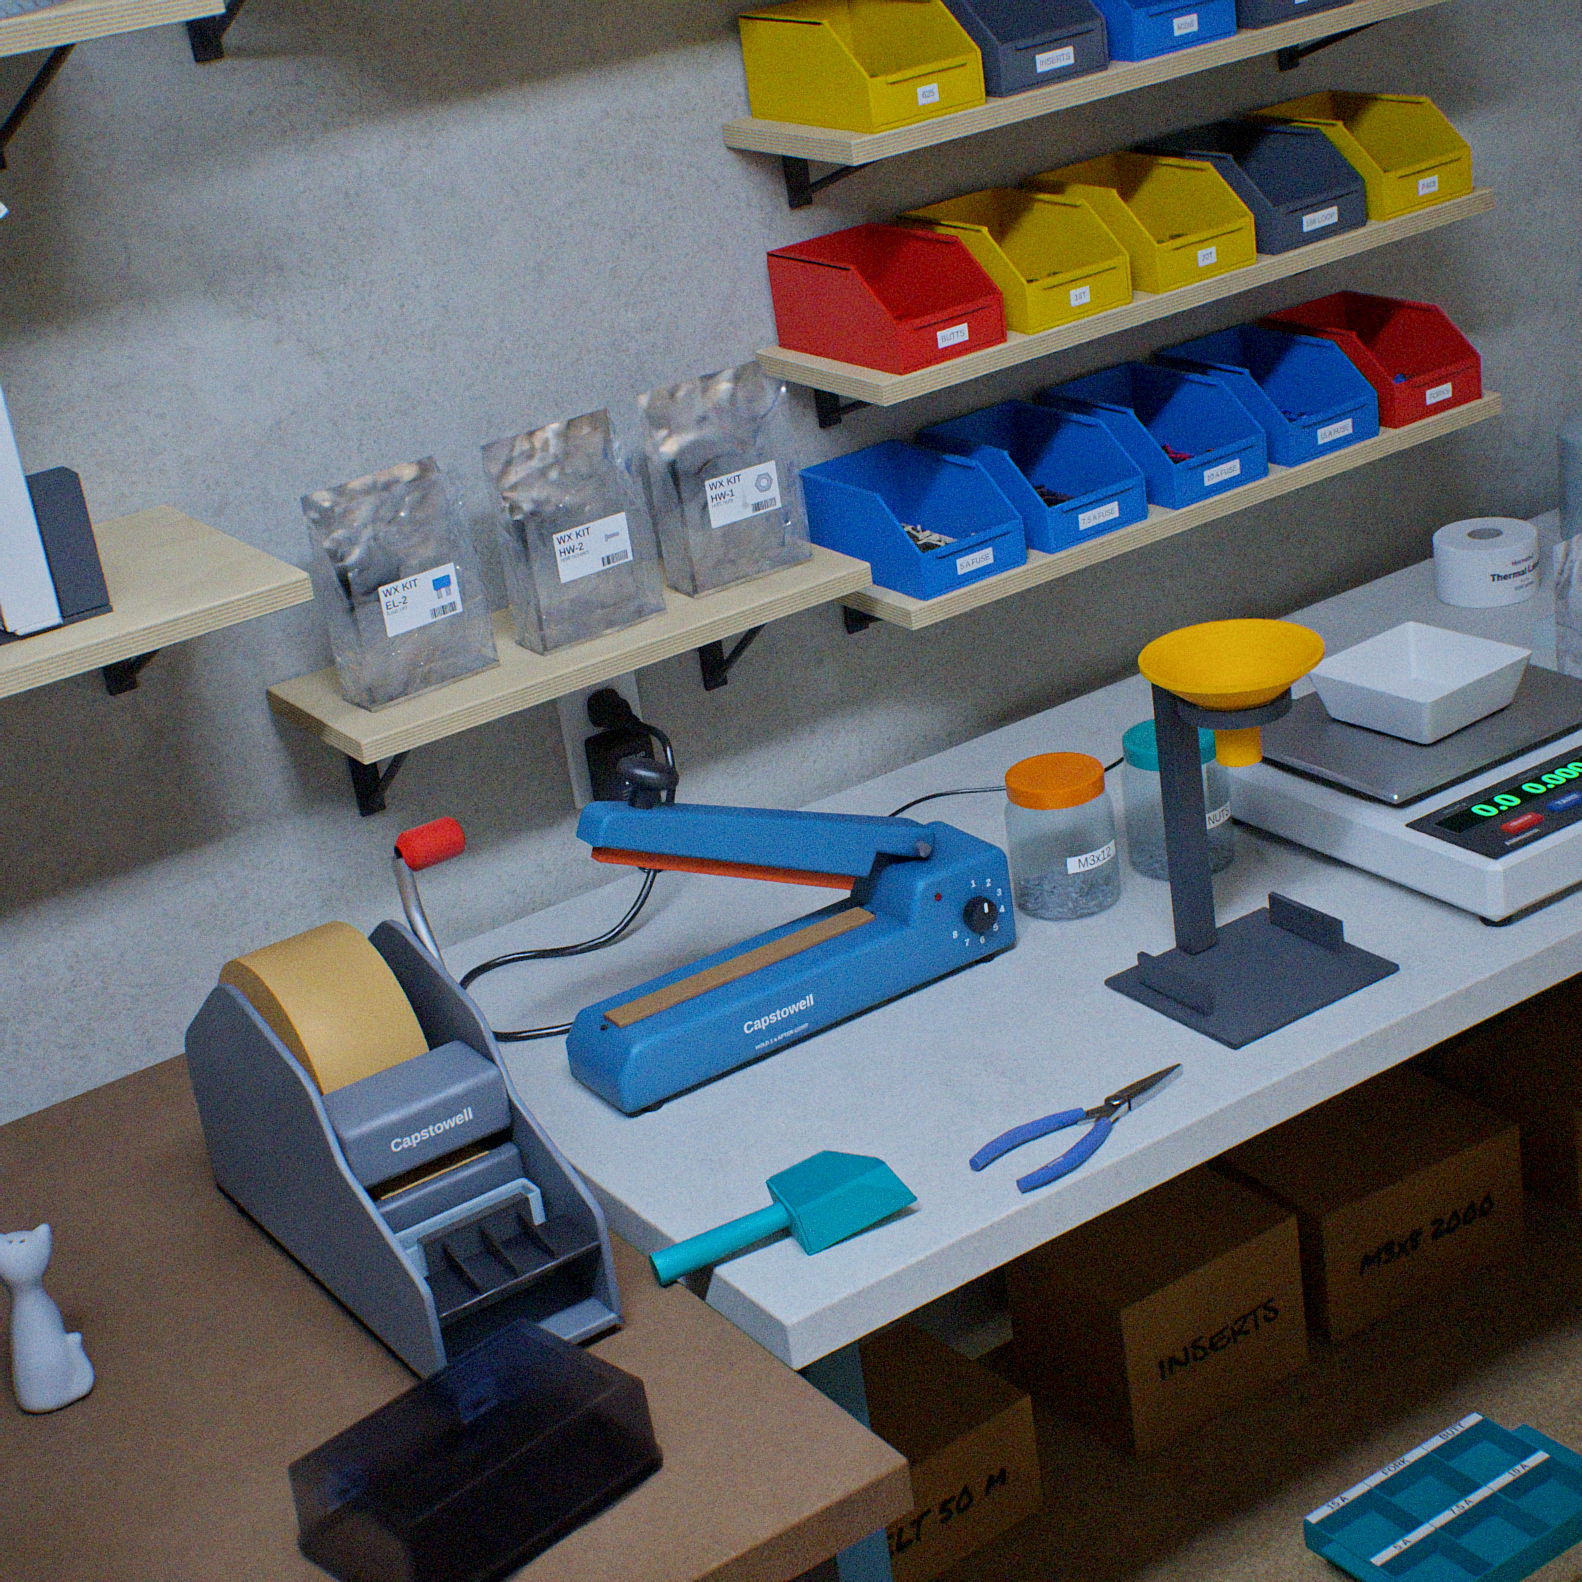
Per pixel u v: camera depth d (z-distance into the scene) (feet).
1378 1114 8.517
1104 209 7.236
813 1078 6.200
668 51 6.850
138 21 5.126
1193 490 7.394
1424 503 8.702
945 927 6.477
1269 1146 8.430
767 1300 5.427
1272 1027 6.112
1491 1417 7.818
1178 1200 8.103
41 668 5.530
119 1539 5.026
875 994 6.410
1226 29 7.073
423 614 6.420
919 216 7.227
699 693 7.370
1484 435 8.773
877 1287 5.453
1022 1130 5.820
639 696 7.267
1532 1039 8.937
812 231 7.208
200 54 6.193
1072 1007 6.342
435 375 6.717
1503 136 8.491
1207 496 7.428
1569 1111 8.534
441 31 6.511
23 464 6.220
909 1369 7.748
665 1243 5.717
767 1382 5.182
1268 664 6.118
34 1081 6.601
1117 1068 6.064
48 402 6.216
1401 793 6.573
